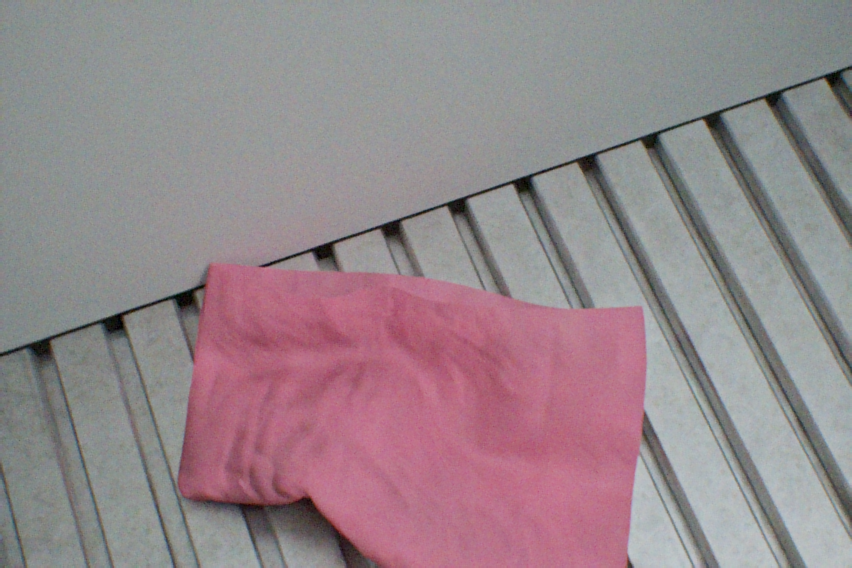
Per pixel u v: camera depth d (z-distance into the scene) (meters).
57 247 0.511
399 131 0.531
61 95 0.429
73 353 0.570
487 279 0.600
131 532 0.537
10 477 0.546
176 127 0.470
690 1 0.527
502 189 0.607
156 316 0.578
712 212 0.603
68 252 0.517
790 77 0.623
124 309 0.577
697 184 0.609
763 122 0.624
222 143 0.490
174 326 0.576
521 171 0.604
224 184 0.516
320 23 0.447
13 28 0.393
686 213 0.616
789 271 0.603
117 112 0.449
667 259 0.592
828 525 0.540
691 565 0.532
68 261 0.523
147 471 0.549
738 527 0.539
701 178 0.610
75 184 0.477
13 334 0.559
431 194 0.590
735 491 0.546
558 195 0.606
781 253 0.607
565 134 0.588
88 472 0.547
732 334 0.576
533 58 0.520
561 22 0.504
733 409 0.561
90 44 0.412
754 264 0.591
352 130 0.517
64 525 0.538
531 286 0.586
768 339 0.576
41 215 0.487
